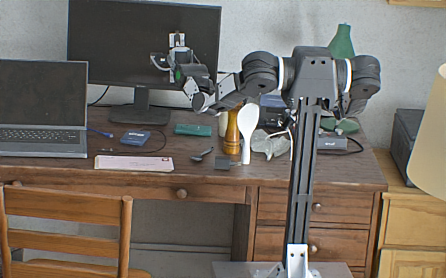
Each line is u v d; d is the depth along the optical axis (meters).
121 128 4.211
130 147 4.037
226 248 4.689
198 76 3.609
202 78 3.617
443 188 2.537
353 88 3.466
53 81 4.097
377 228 4.239
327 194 3.904
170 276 4.713
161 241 4.681
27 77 4.086
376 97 4.516
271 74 3.410
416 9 4.407
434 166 2.556
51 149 3.914
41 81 4.092
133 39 4.223
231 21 4.395
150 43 4.225
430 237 4.210
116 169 3.838
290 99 3.435
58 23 4.372
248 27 4.405
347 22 4.414
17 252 4.266
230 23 4.398
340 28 4.149
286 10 4.389
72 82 4.106
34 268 3.405
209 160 3.973
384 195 4.130
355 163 4.042
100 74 4.272
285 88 3.448
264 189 3.889
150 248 4.676
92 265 3.828
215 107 3.534
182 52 3.696
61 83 4.101
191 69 3.646
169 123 4.297
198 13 4.181
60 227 4.644
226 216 4.656
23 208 3.306
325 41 4.435
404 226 4.192
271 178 3.858
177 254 4.682
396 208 4.168
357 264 3.993
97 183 3.859
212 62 4.237
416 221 4.187
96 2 4.186
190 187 3.876
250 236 3.945
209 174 3.854
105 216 3.288
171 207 4.634
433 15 4.417
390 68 4.480
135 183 3.864
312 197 3.905
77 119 4.111
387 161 4.430
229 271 3.805
